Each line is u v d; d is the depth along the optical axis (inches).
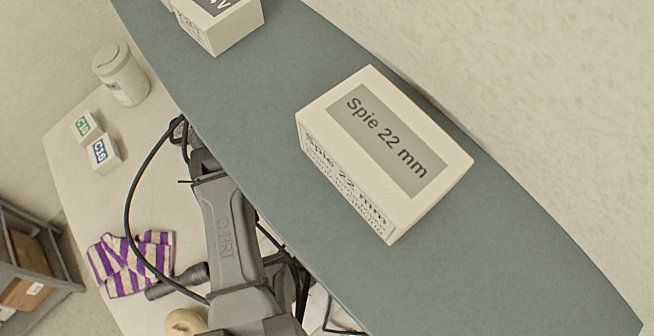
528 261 10.75
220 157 12.56
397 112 10.67
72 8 37.14
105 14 42.40
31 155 45.81
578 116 8.20
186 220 28.84
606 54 6.37
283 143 12.83
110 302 24.99
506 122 10.91
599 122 7.64
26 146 43.89
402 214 9.23
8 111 37.25
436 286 10.51
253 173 12.29
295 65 14.49
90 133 30.93
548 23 7.34
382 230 10.55
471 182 12.14
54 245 54.24
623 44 5.79
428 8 10.52
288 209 11.71
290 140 12.89
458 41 10.44
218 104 13.62
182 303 25.52
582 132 8.36
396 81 14.13
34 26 33.59
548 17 7.23
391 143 10.18
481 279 10.55
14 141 41.08
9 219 47.62
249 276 11.53
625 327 9.10
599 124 7.68
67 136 32.65
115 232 28.02
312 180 12.19
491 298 10.23
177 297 25.73
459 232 11.32
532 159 10.84
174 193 29.95
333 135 10.30
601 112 7.42
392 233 9.89
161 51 15.04
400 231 9.25
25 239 48.65
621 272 9.38
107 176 30.55
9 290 39.54
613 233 9.04
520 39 8.42
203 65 14.56
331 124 10.47
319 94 13.81
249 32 15.31
